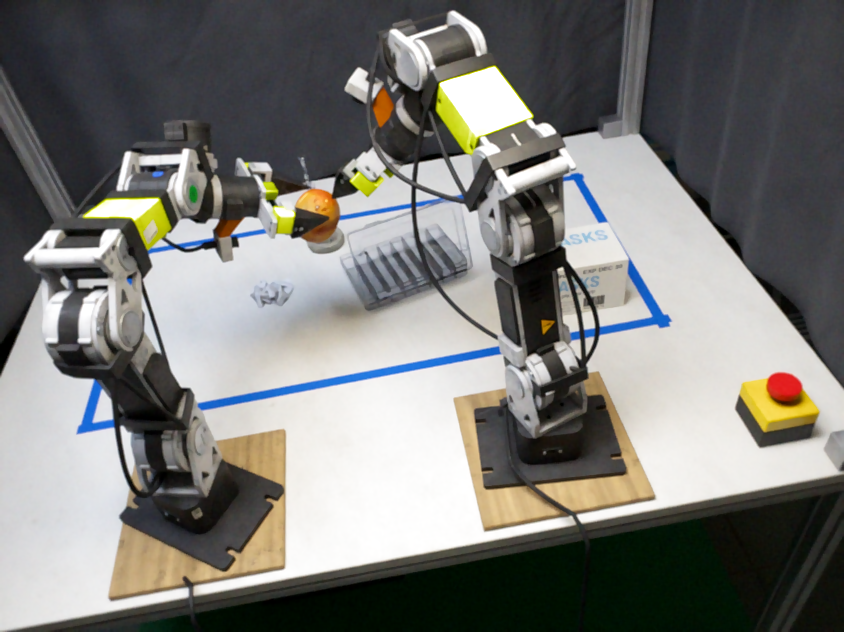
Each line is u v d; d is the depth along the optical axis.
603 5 1.359
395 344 1.107
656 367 1.009
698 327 1.058
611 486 0.863
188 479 0.852
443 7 1.313
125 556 0.869
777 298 1.824
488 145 0.673
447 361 1.066
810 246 1.000
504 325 0.809
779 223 1.045
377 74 1.382
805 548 1.020
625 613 1.385
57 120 1.365
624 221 1.274
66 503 0.952
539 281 0.767
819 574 1.061
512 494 0.871
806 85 0.917
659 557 1.462
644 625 1.364
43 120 1.361
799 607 1.135
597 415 0.935
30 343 1.213
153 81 1.329
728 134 1.145
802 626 1.547
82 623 0.839
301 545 0.864
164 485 0.850
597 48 1.417
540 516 0.844
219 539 0.861
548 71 1.428
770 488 0.850
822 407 0.925
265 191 0.895
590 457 0.887
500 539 0.842
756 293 1.097
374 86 0.825
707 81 1.193
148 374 0.726
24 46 1.266
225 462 0.878
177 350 1.156
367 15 1.304
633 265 1.180
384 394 1.031
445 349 1.086
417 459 0.939
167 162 0.820
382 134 0.847
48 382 1.135
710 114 1.211
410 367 1.066
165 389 0.760
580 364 0.829
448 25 0.777
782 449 0.885
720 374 0.986
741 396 0.911
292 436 0.993
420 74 0.720
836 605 1.571
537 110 1.477
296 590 0.875
